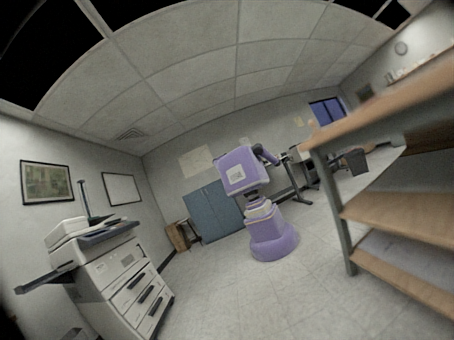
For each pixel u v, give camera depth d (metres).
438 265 0.173
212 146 2.861
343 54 1.771
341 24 1.010
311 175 3.075
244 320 0.619
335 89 3.288
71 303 0.346
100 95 0.855
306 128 3.105
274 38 1.227
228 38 1.062
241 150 1.257
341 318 0.386
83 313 0.340
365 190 0.607
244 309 0.715
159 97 1.472
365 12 0.704
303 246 1.164
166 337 0.537
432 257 0.217
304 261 0.961
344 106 3.343
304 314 0.516
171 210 2.726
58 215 0.599
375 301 0.354
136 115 1.512
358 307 0.386
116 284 0.529
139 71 0.942
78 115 0.814
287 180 3.007
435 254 0.213
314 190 2.643
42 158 0.504
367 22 0.885
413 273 0.243
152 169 2.704
